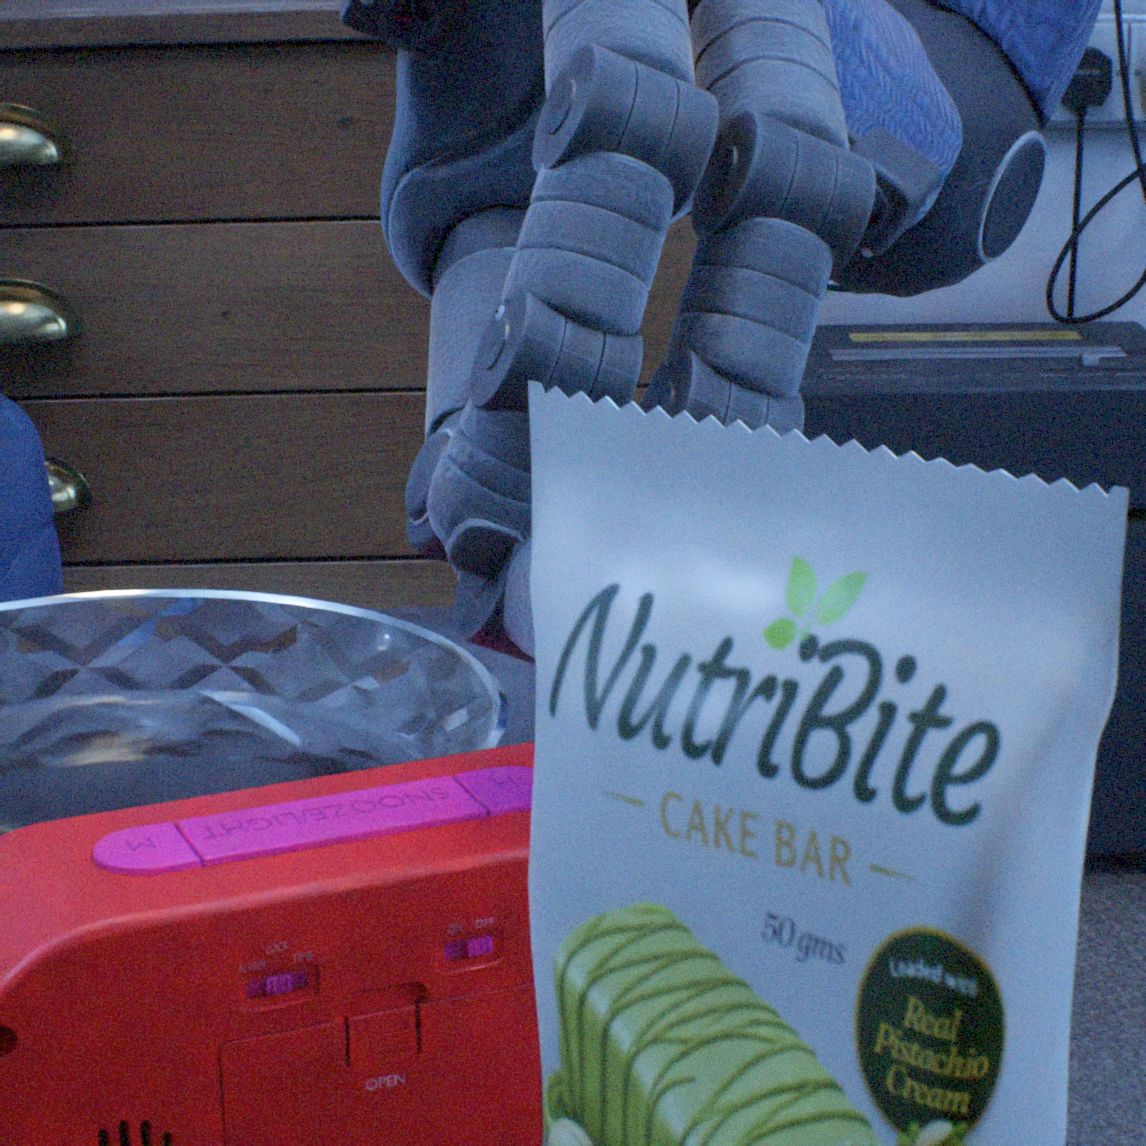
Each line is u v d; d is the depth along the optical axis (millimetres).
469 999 492
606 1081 343
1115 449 2352
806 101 492
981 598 305
